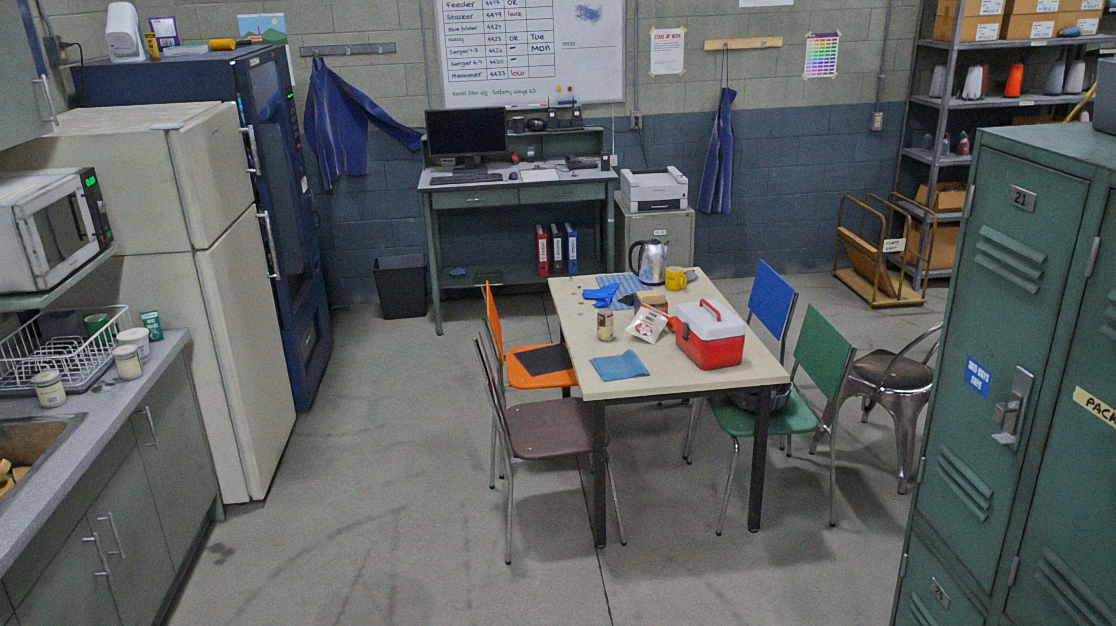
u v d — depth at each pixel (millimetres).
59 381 2469
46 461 2180
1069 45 5245
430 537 3202
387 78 4971
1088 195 1136
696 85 5157
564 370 3553
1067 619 1240
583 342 3142
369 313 5388
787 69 5167
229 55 3560
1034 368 1276
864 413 3834
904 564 1736
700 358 2870
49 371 2484
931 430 1597
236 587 2979
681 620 2741
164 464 2806
